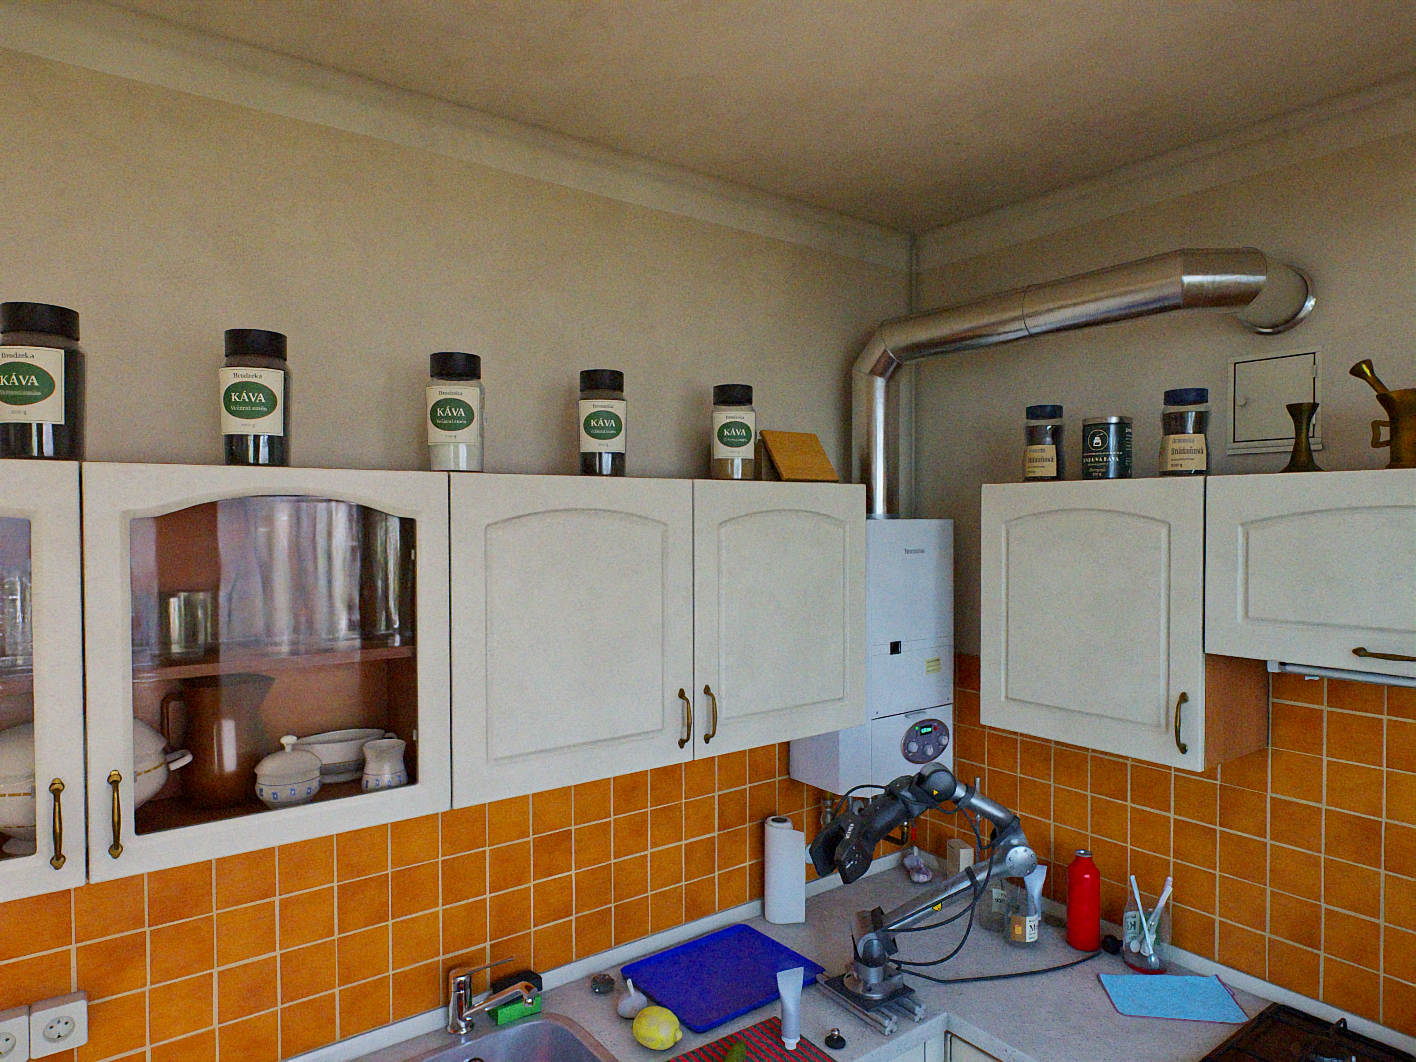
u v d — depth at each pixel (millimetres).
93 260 1423
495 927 1848
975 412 2444
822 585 1981
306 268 1613
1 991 1363
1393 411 1509
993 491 2042
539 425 1896
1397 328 1678
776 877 2201
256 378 1338
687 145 1949
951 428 2510
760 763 2277
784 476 1934
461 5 1413
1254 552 1602
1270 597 1582
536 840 1901
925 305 2578
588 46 1537
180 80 1491
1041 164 2058
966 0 1402
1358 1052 1601
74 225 1407
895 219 2437
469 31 1488
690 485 1759
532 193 1878
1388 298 1689
